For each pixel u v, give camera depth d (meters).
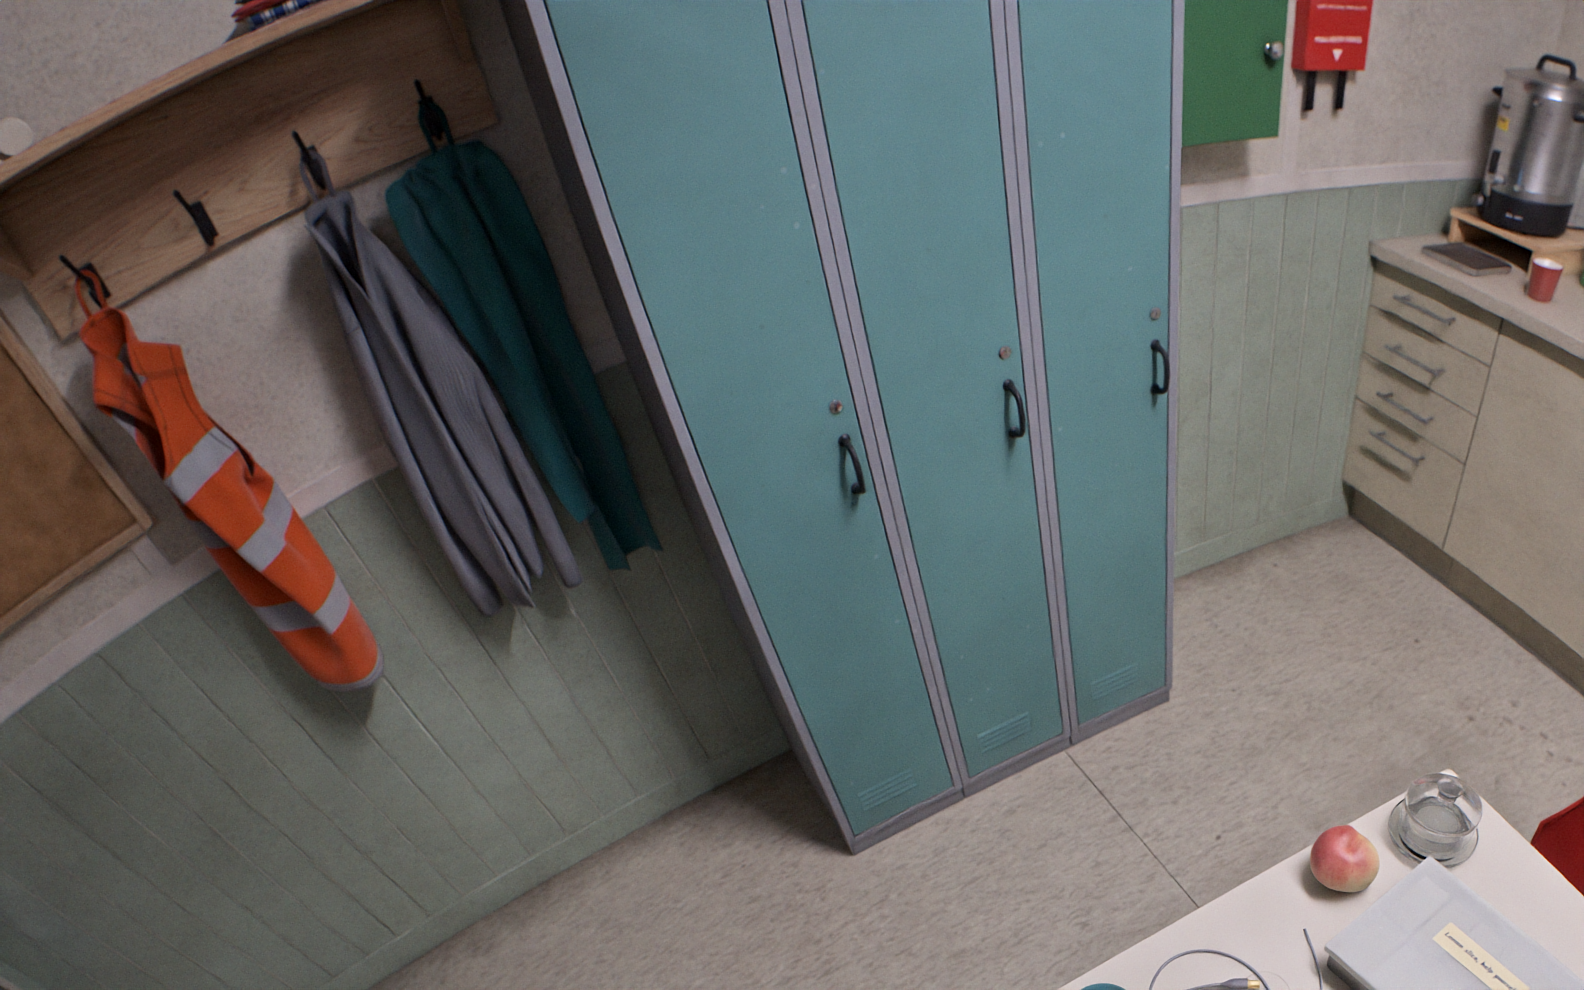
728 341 1.043
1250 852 2.059
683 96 0.759
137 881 1.257
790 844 2.053
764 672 1.705
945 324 1.209
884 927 1.944
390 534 1.225
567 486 1.296
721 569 1.456
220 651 1.135
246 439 0.952
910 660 1.699
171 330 0.766
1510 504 2.132
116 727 1.066
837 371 1.174
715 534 1.261
